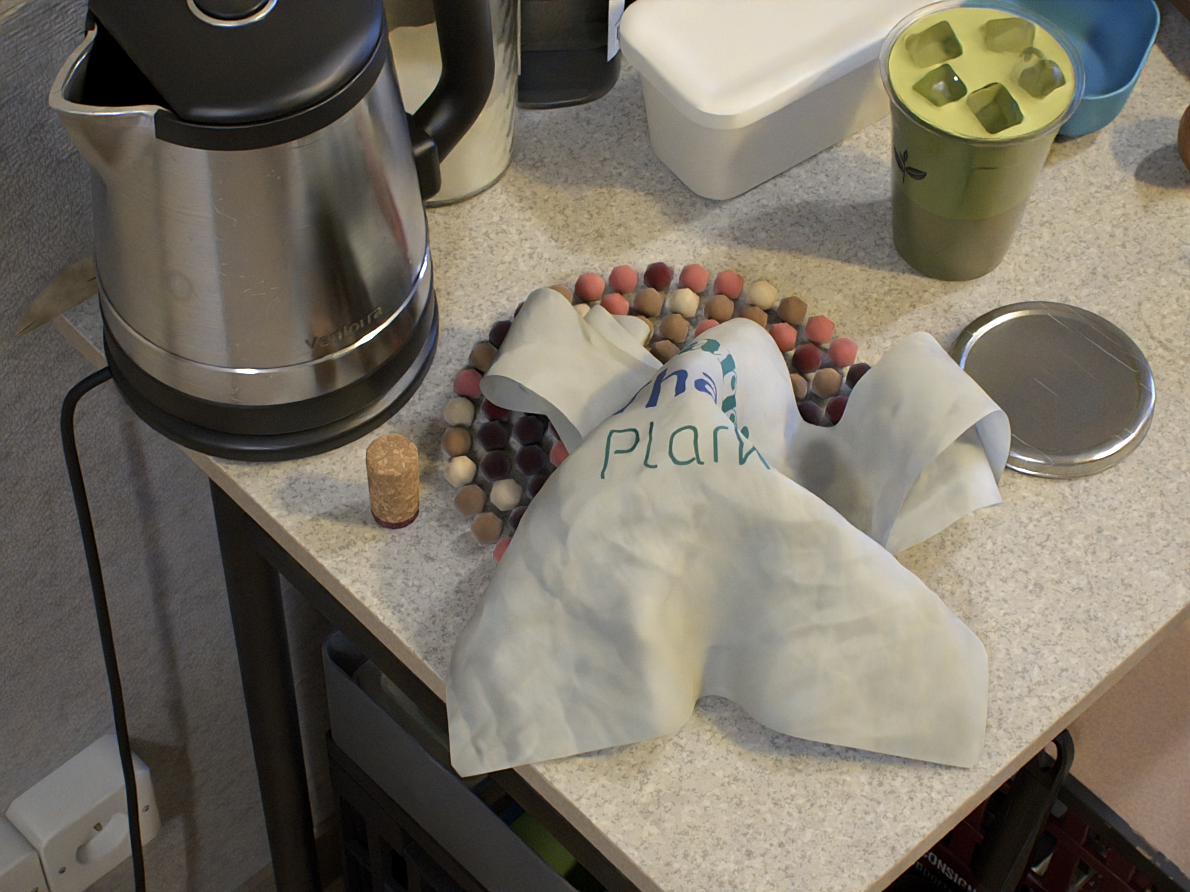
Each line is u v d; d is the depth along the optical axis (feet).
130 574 4.997
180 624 5.241
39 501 4.640
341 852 6.083
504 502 4.002
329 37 3.616
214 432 4.056
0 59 3.880
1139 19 4.586
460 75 4.031
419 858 5.689
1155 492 4.085
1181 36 4.701
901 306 4.304
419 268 4.021
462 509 4.001
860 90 4.414
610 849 3.719
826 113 4.401
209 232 3.707
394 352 4.038
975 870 5.284
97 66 3.793
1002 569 3.992
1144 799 5.015
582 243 4.374
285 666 5.006
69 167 4.142
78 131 3.625
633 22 4.286
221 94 3.555
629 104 4.571
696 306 4.253
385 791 5.547
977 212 4.163
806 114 4.359
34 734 5.103
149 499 4.886
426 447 4.112
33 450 4.534
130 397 4.107
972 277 4.332
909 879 5.648
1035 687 3.866
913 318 4.289
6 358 4.325
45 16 3.892
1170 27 4.714
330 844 6.279
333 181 3.700
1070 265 4.365
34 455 4.545
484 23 3.959
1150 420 4.138
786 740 3.804
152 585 5.077
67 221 4.221
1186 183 4.483
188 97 3.555
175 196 3.673
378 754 5.442
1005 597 3.961
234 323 3.836
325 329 3.886
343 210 3.749
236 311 3.817
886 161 4.500
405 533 4.012
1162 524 4.049
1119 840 4.966
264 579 4.742
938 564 3.996
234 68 3.574
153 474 4.844
